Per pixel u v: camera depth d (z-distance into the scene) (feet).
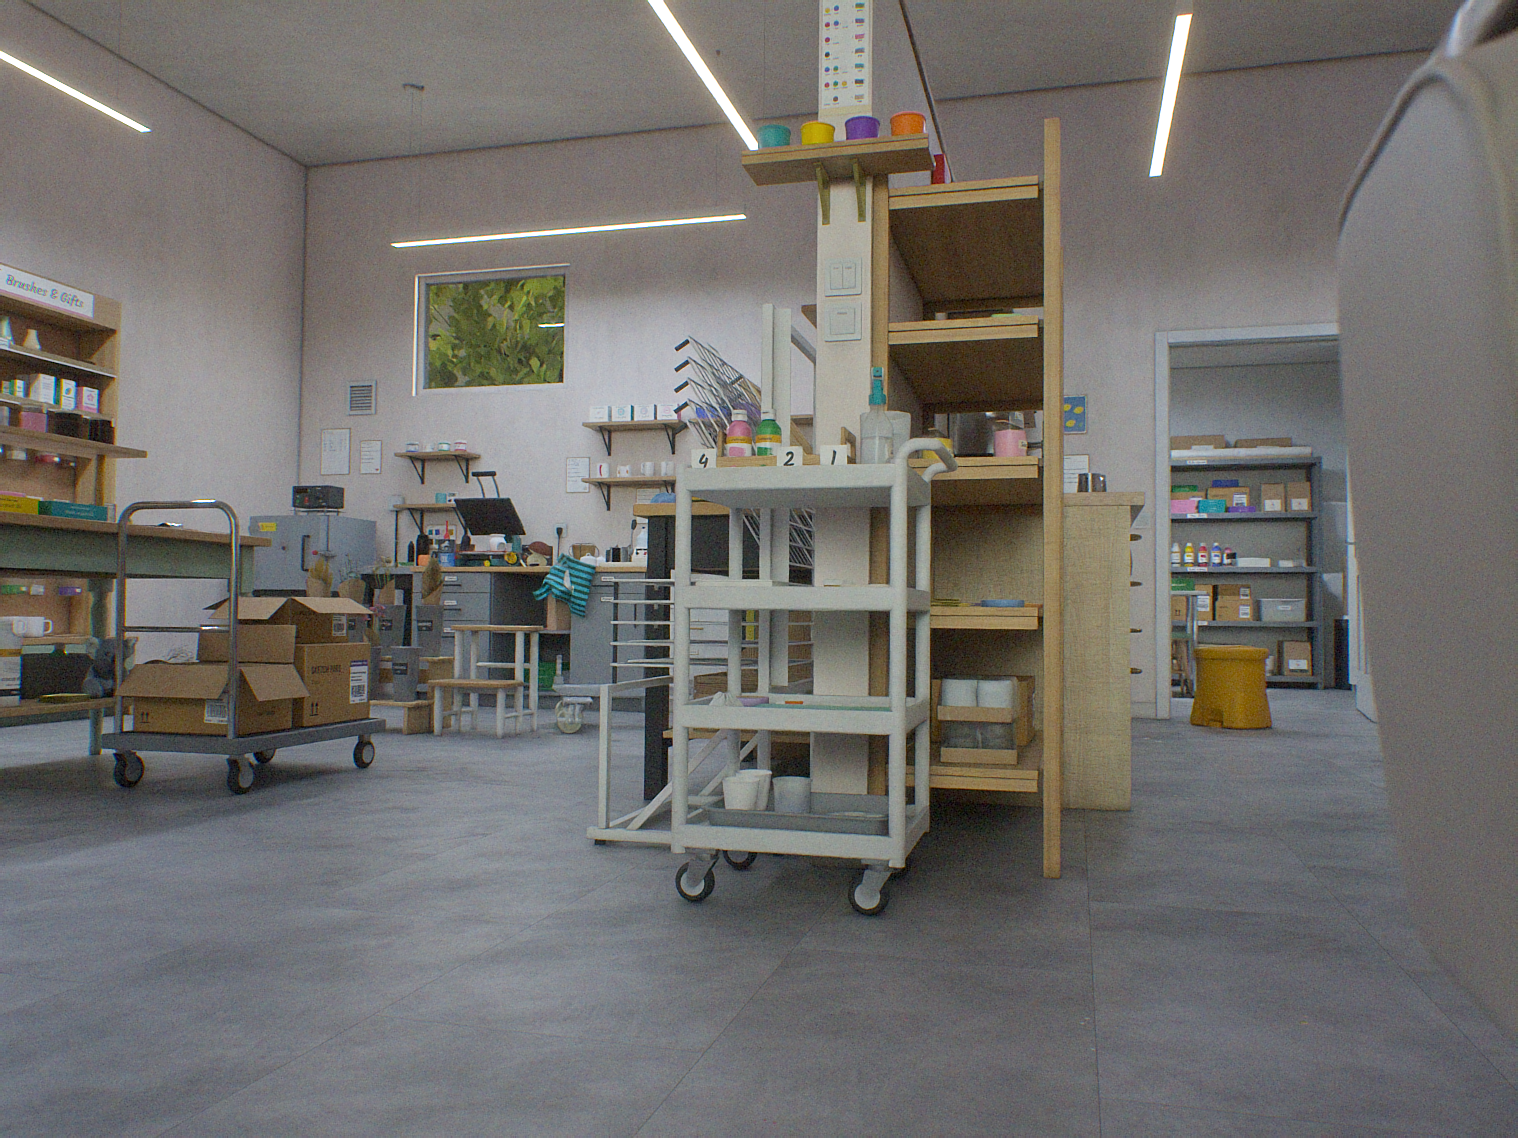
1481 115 0.995
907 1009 5.153
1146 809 10.656
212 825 9.386
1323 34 19.322
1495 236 0.968
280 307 24.665
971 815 10.234
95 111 20.003
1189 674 26.457
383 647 17.451
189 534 12.357
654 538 10.985
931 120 11.701
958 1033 4.862
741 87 21.481
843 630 8.144
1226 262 20.471
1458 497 1.090
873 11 8.318
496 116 22.844
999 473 8.010
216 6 18.792
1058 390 7.911
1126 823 9.913
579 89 21.631
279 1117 3.988
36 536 10.756
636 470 23.202
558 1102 4.134
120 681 11.216
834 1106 4.124
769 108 22.357
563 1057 4.554
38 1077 4.307
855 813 7.651
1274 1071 4.487
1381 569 1.426
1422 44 19.622
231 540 10.901
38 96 18.902
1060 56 20.171
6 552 10.454
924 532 7.812
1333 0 18.262
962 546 11.046
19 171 18.561
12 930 6.268
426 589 17.279
